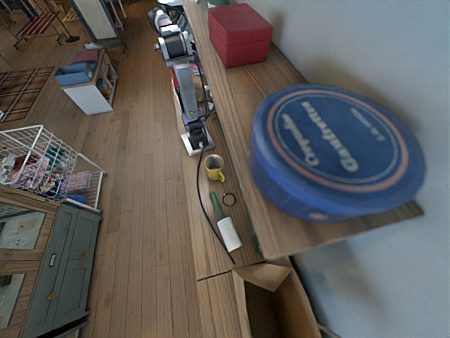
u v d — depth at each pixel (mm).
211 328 465
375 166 158
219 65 395
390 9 197
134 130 2122
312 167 159
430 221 200
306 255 511
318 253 445
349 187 148
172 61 492
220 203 657
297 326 339
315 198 145
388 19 201
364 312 330
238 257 556
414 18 179
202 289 513
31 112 2358
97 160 1885
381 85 222
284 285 376
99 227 1491
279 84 349
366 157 164
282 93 221
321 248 428
